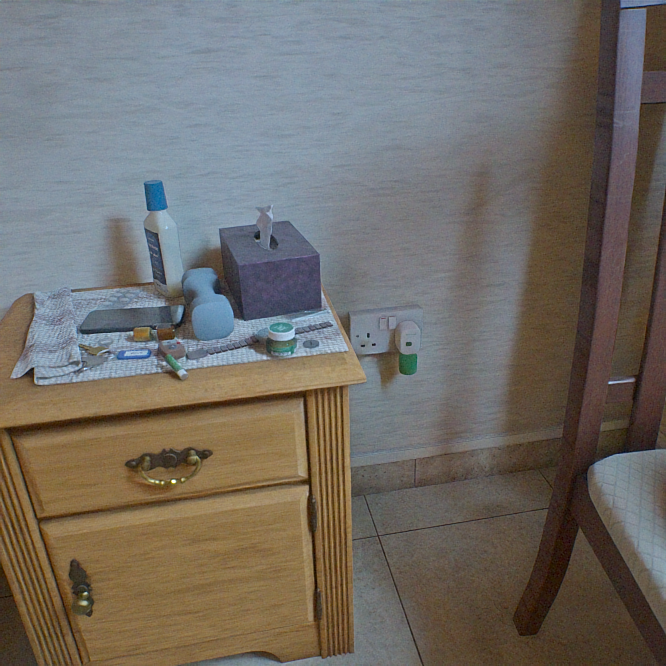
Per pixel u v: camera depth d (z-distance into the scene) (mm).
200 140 1058
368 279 1228
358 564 1263
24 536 856
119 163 1050
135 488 851
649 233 1304
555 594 1008
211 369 830
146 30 973
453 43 1067
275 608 1000
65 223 1075
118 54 980
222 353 864
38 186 1042
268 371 821
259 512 909
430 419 1407
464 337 1329
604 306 760
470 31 1064
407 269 1235
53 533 860
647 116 1190
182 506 887
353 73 1058
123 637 966
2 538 851
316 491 915
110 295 1064
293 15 1003
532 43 1092
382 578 1230
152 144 1047
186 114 1036
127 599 934
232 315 895
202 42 995
